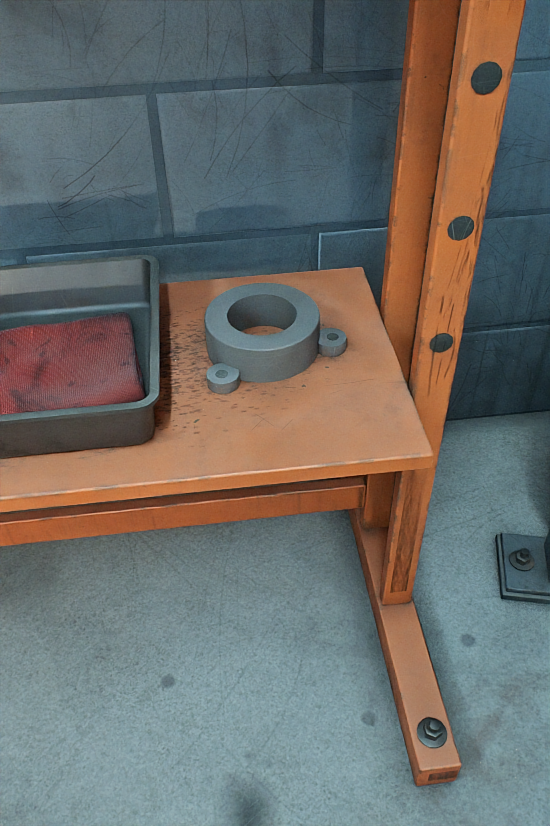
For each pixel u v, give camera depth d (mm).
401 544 904
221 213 995
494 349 1221
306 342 736
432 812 853
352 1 835
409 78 649
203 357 776
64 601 1069
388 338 794
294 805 862
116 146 917
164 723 936
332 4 835
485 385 1272
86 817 857
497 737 914
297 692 962
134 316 828
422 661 937
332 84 897
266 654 1002
